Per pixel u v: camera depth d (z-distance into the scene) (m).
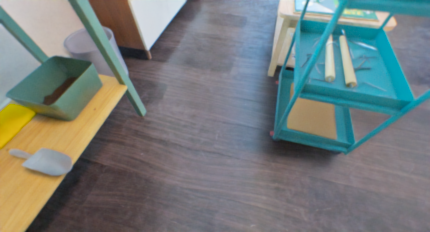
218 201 0.802
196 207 0.789
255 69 1.267
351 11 0.855
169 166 0.891
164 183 0.846
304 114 0.942
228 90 1.160
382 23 0.763
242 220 0.760
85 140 0.690
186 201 0.803
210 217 0.768
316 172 0.869
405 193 0.816
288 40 1.252
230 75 1.235
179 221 0.760
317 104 0.978
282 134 0.867
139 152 0.932
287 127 0.902
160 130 1.003
